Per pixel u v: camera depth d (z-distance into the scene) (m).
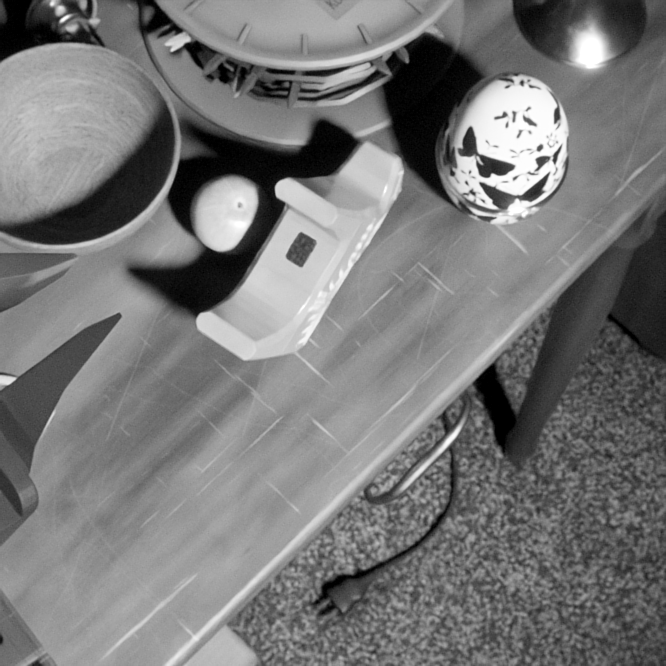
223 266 0.849
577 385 1.636
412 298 0.844
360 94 0.870
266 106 0.879
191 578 0.786
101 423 0.816
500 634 1.541
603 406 1.627
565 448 1.614
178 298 0.842
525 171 0.790
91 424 0.815
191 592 0.784
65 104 0.862
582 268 0.859
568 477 1.605
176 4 0.808
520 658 1.532
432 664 1.528
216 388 0.824
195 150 0.875
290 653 1.531
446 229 0.859
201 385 0.824
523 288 0.847
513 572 1.562
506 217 0.827
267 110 0.879
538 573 1.568
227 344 0.758
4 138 0.853
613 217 0.863
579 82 0.894
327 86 0.865
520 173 0.790
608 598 1.553
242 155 0.874
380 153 0.818
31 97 0.856
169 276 0.847
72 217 0.850
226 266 0.849
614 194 0.868
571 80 0.895
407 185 0.869
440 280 0.848
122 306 0.840
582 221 0.862
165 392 0.822
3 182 0.848
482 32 0.906
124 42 0.900
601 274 1.151
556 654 1.531
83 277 0.846
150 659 0.771
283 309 0.792
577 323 1.235
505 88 0.779
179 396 0.822
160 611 0.780
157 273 0.847
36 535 0.793
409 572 1.564
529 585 1.560
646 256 1.462
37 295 0.842
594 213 0.864
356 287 0.846
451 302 0.843
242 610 1.546
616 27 0.894
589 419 1.624
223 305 0.777
